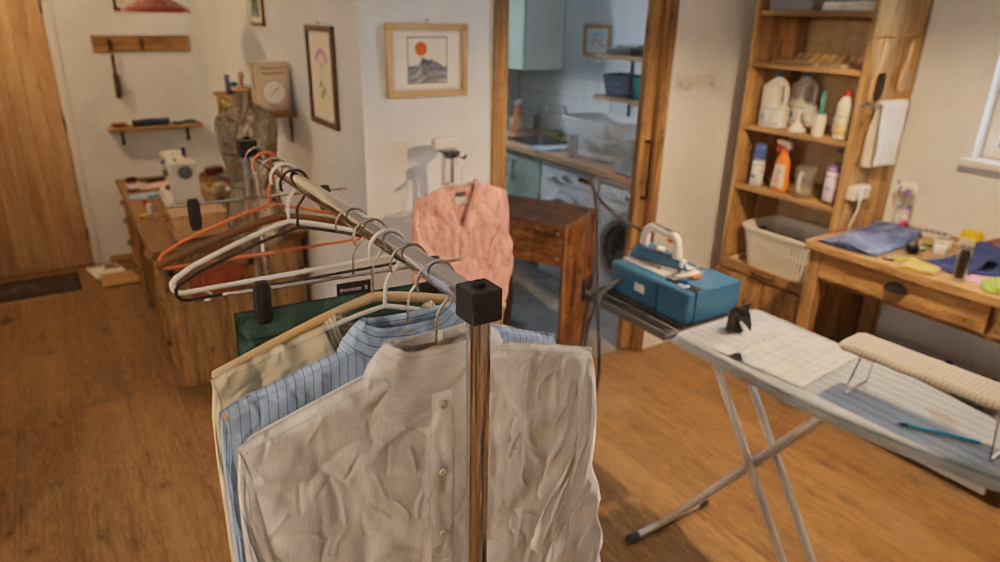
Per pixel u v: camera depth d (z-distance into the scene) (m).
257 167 2.867
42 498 2.712
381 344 0.791
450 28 2.724
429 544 0.839
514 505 0.898
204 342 3.497
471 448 0.710
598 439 3.166
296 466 0.701
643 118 3.514
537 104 5.881
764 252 3.767
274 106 3.338
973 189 3.171
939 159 3.271
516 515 0.906
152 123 4.933
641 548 2.523
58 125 4.746
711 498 2.794
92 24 4.666
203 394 3.464
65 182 4.876
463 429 0.807
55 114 4.716
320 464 0.716
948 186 3.259
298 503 0.717
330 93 2.908
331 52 2.779
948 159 3.238
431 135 2.851
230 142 2.802
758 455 2.163
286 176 1.117
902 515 2.721
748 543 2.558
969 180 3.178
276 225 1.183
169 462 2.943
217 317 3.492
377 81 2.652
